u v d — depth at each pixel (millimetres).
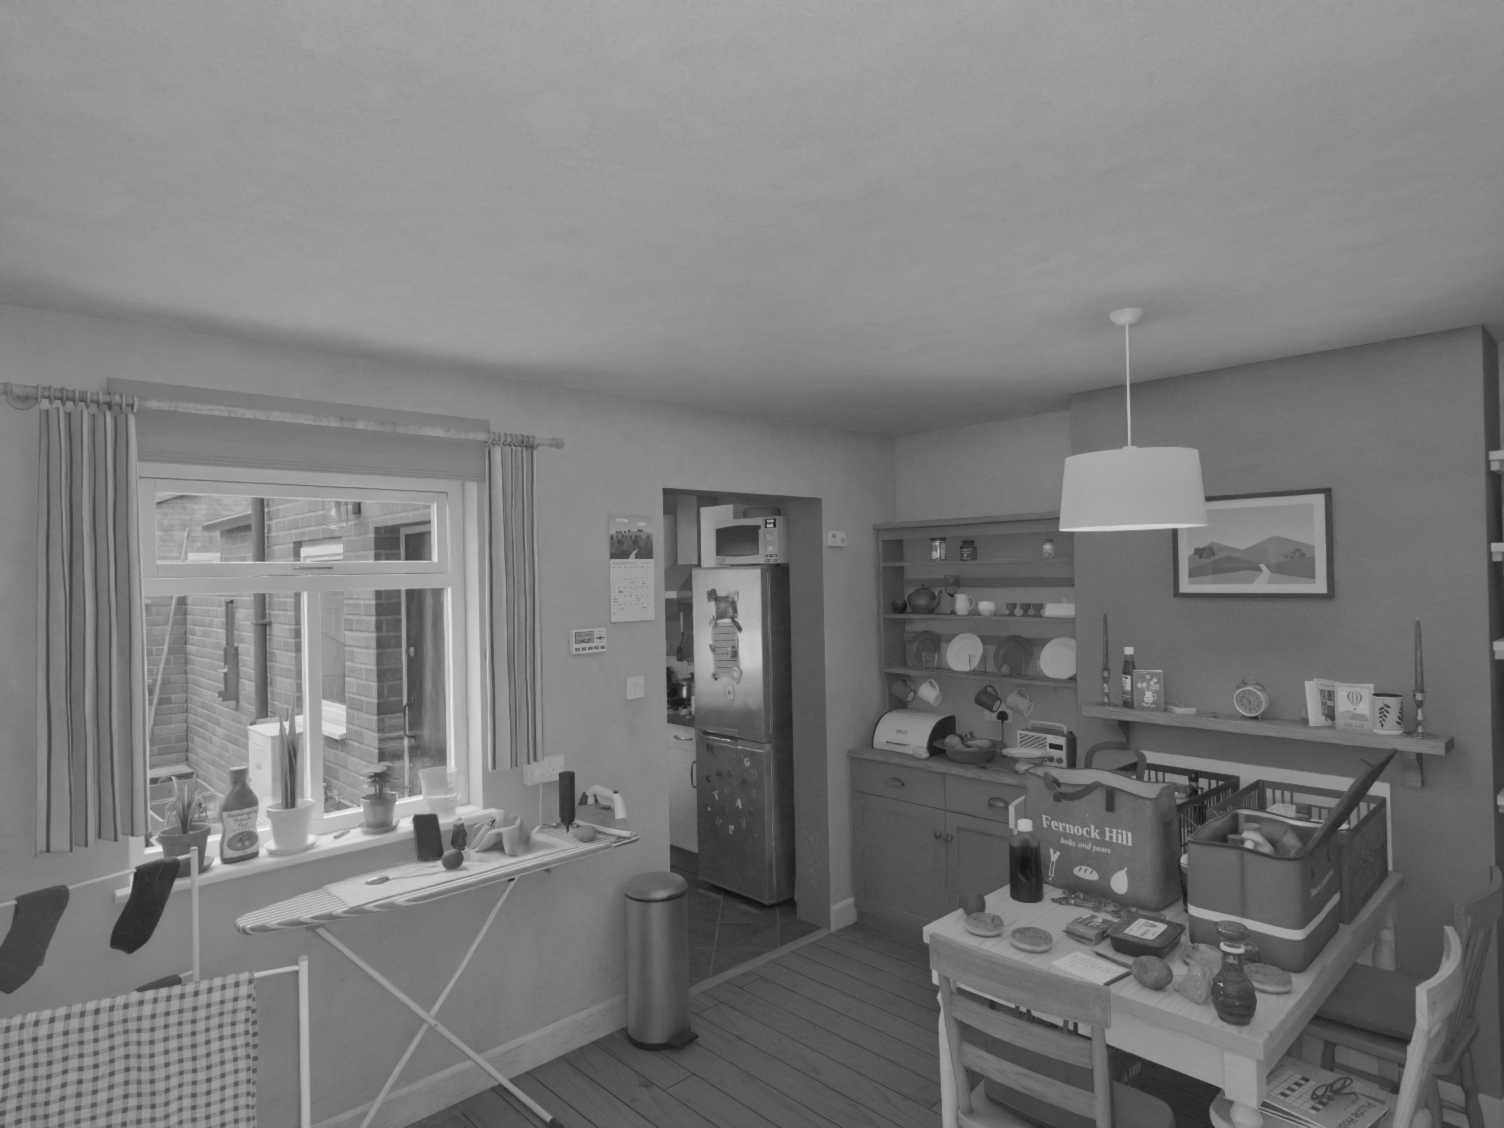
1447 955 2035
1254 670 3109
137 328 2362
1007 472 4187
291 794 2602
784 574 4601
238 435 2483
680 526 5720
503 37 1140
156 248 1835
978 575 4308
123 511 2250
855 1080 3003
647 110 1326
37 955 2024
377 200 1623
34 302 2169
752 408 3766
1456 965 1872
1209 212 1758
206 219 1693
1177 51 1203
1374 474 2847
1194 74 1260
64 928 2234
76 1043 1481
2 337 2171
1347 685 2815
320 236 1787
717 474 3791
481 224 1742
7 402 2175
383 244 1836
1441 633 2728
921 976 3756
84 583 2161
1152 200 1694
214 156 1444
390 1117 2772
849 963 3893
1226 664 3175
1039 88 1288
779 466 4056
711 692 4770
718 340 2649
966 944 2335
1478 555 2661
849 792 4359
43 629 2145
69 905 2242
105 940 2291
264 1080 2542
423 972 2867
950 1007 2062
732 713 4649
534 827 3154
